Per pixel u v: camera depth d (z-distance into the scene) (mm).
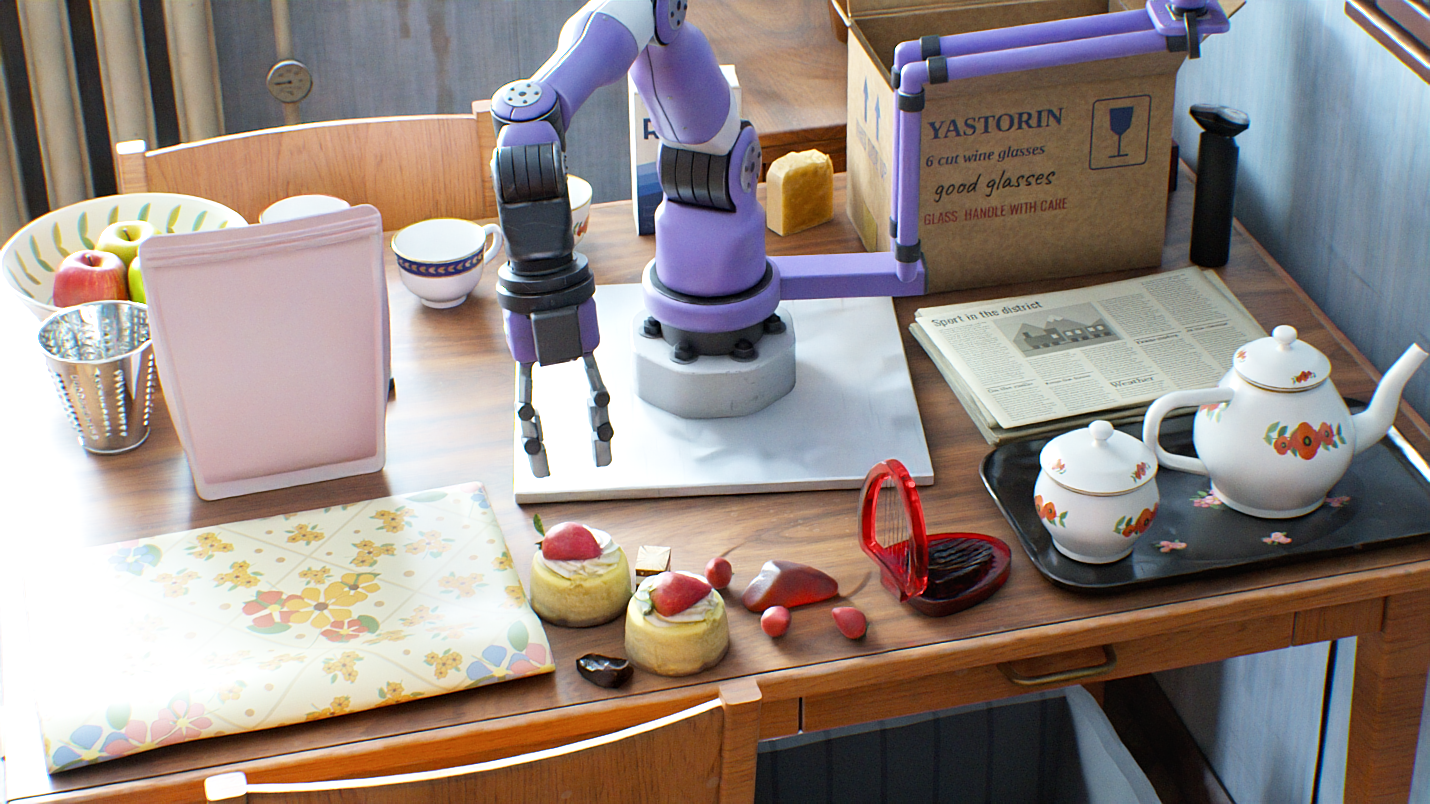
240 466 2152
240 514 2141
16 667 1967
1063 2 2522
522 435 1869
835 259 2290
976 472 2180
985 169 2391
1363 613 2145
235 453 2147
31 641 1991
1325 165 2430
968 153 2379
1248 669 2775
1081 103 2379
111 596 2038
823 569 2062
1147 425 2082
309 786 1709
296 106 3602
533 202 1805
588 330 1829
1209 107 2412
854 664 1956
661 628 1934
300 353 2139
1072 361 2293
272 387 2139
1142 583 2020
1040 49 2148
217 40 3646
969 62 2156
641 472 2163
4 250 2369
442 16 3713
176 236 2076
